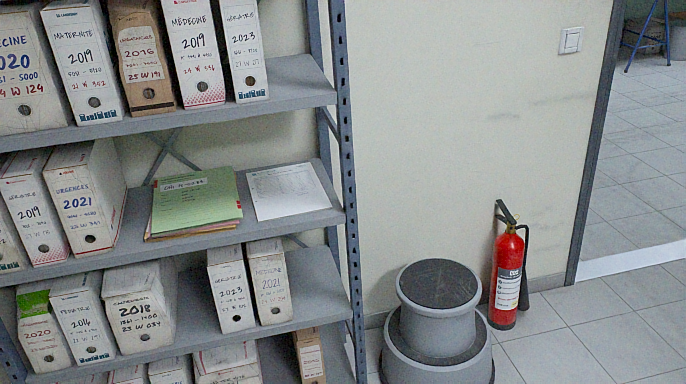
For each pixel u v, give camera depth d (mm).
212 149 1737
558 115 1988
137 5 1195
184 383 1675
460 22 1731
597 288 2398
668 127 3749
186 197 1573
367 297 2189
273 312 1644
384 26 1679
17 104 1193
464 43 1768
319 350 1753
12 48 1138
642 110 4024
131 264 1560
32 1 1288
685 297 2316
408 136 1883
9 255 1342
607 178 3208
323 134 1746
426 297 1792
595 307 2297
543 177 2109
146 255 1418
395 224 2049
